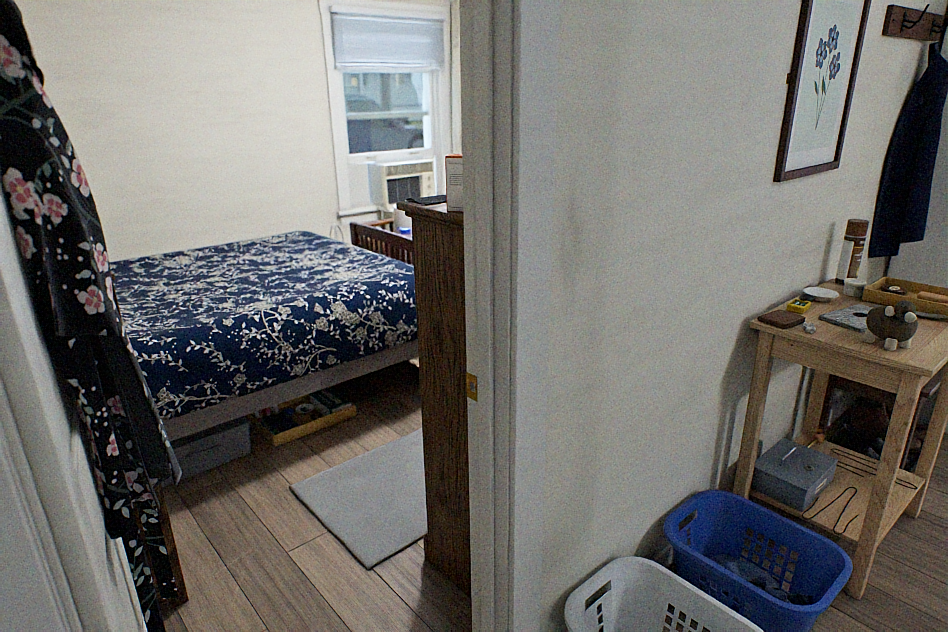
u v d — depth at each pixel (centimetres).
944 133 247.9
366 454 261.6
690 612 159.5
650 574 167.5
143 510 142.6
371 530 217.2
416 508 228.3
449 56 490.7
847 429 266.8
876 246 254.0
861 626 177.0
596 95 117.1
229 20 377.4
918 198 237.8
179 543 213.1
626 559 169.1
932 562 200.2
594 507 158.6
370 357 284.4
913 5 215.1
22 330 78.0
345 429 283.0
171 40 359.6
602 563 169.9
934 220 257.5
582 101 115.0
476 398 130.2
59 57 327.3
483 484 135.9
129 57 348.1
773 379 220.7
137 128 359.9
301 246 358.3
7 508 67.8
